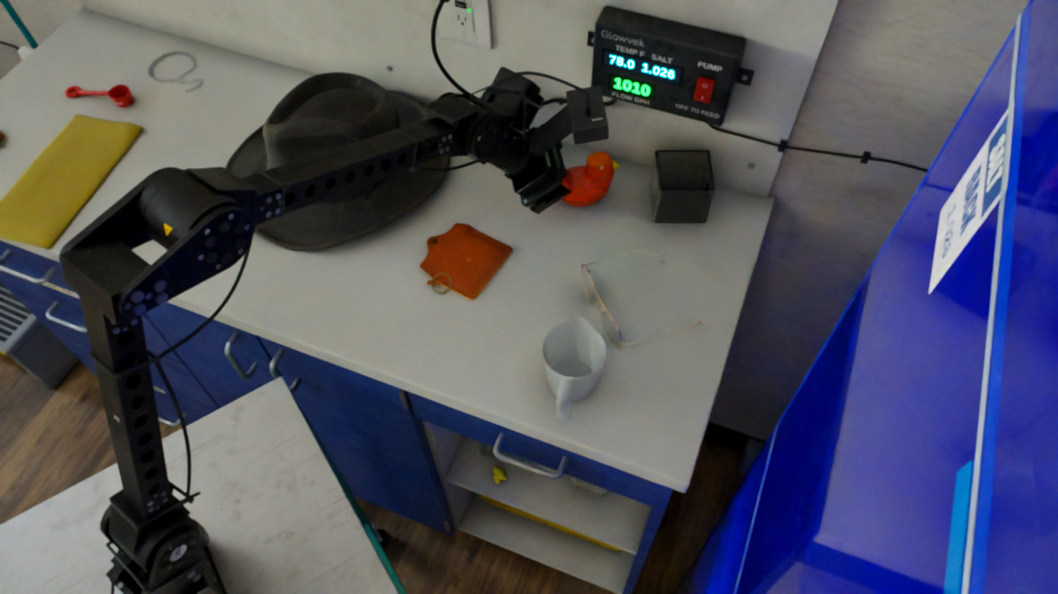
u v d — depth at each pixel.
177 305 1.139
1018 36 0.458
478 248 1.142
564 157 1.249
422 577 1.769
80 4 1.497
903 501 0.394
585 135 1.014
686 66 1.004
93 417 2.001
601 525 1.407
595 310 1.089
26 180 1.232
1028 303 0.319
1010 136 0.413
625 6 1.018
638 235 1.160
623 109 1.160
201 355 1.364
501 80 0.997
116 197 1.219
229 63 1.388
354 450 1.470
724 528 1.163
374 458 1.461
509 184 1.220
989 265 0.381
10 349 1.871
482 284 1.112
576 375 1.034
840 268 1.275
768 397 1.674
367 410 1.256
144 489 0.788
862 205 1.152
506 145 1.030
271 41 1.344
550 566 1.677
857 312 0.680
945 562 0.318
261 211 0.723
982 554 0.287
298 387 1.298
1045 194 0.339
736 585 0.860
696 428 0.989
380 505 1.742
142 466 0.768
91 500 1.042
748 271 1.121
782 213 1.227
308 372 1.220
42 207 1.202
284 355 1.200
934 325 0.440
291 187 0.740
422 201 1.178
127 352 0.674
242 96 1.340
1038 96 0.390
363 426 1.331
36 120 1.316
